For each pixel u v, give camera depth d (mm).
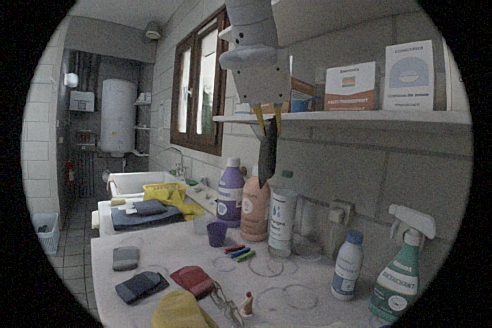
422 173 448
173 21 1957
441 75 405
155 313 305
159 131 2223
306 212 719
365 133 562
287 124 663
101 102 3093
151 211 775
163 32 2242
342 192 616
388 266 367
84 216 2421
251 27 282
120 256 487
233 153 1082
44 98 1753
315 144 693
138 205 796
